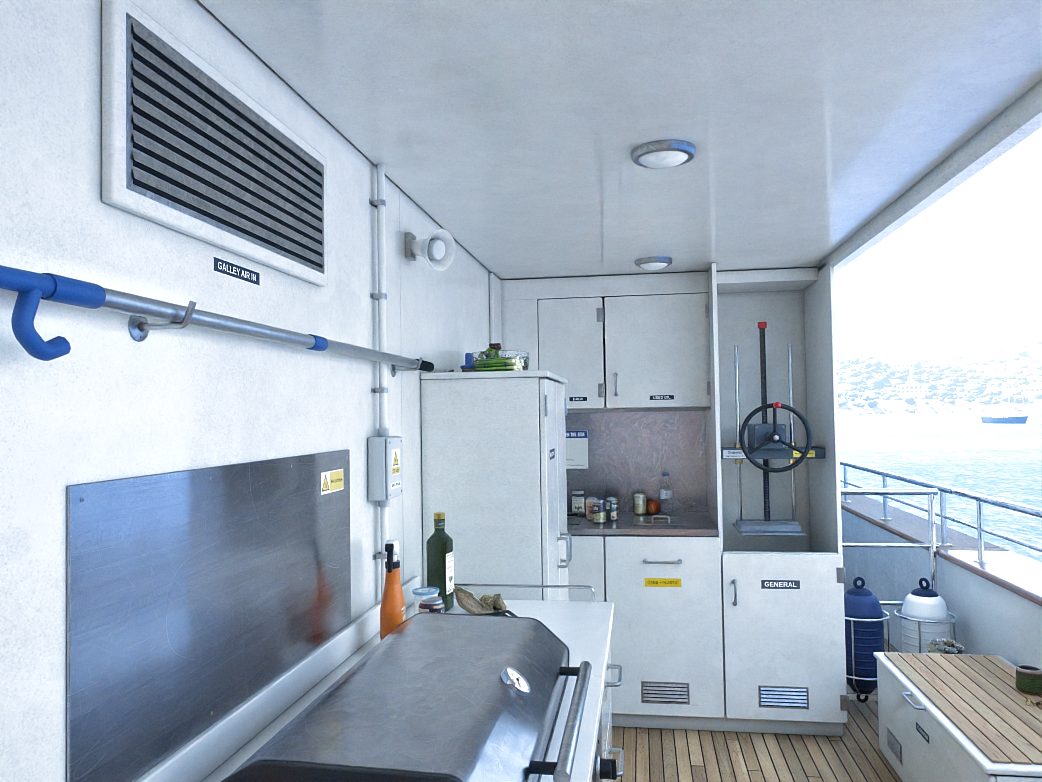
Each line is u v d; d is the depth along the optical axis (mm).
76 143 998
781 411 4074
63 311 969
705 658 3516
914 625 3672
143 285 1127
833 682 3430
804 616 3456
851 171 2244
